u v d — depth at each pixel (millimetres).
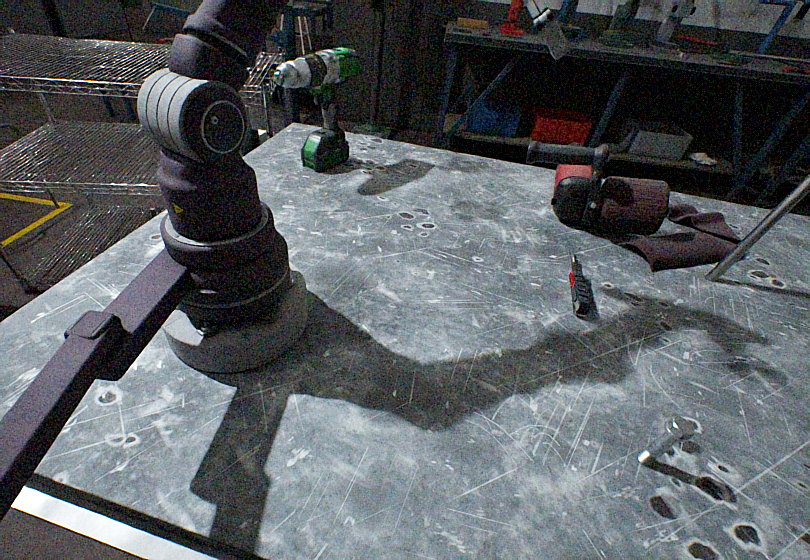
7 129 2712
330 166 847
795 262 712
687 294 608
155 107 299
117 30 4509
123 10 4550
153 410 385
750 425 431
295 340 462
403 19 2915
